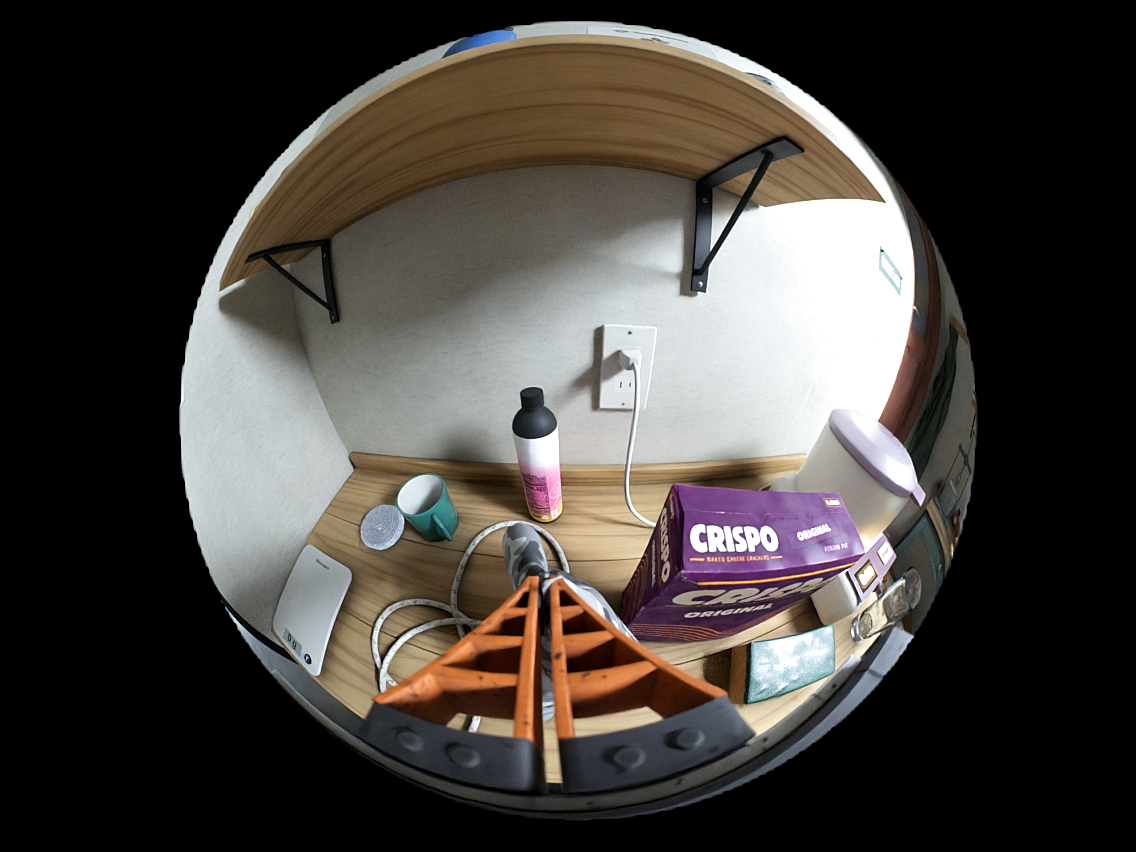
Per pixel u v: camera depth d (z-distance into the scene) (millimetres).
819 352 286
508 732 97
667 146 113
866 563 129
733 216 145
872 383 307
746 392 337
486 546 309
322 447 333
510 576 120
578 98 60
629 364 273
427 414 358
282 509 199
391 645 154
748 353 301
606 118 84
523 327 288
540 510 327
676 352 306
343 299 235
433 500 345
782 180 96
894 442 136
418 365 310
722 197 182
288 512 213
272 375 192
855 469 158
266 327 155
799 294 239
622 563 293
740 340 291
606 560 300
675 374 324
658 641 197
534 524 341
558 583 72
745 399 344
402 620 189
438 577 255
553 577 75
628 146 124
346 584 188
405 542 291
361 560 242
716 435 385
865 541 140
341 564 211
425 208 188
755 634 174
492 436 382
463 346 298
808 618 160
